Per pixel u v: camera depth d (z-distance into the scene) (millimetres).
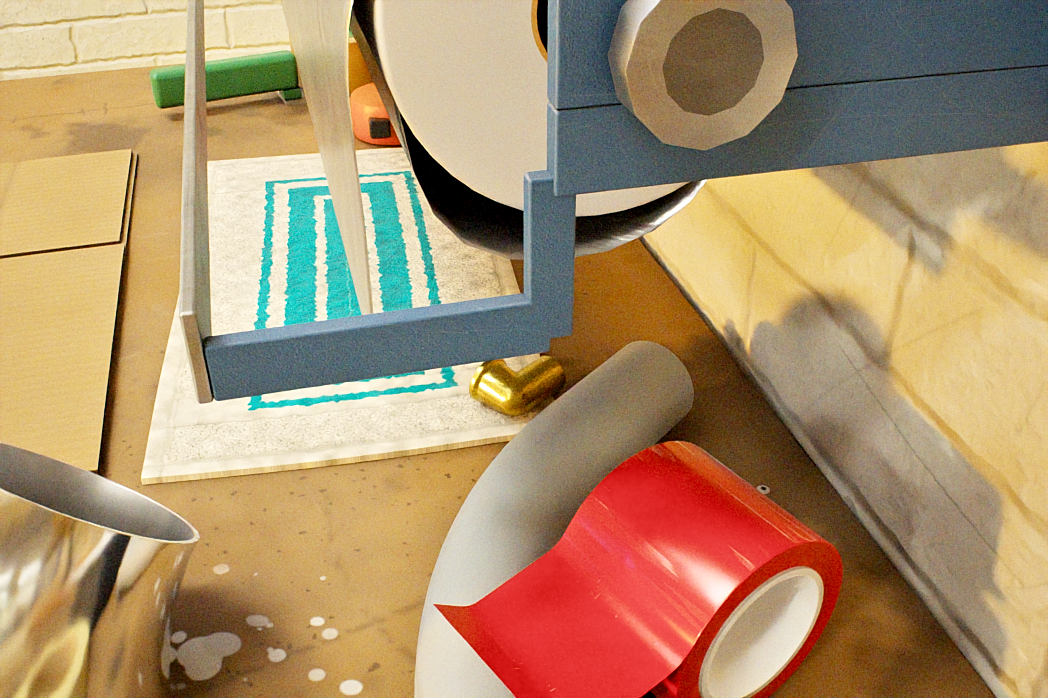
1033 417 373
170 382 586
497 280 683
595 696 349
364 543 484
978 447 407
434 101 282
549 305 262
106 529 335
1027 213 361
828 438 525
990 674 419
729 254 609
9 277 684
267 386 253
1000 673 412
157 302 670
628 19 216
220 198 791
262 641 434
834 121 254
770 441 546
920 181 419
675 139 227
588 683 353
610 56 223
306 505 506
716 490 386
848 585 460
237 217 763
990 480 402
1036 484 376
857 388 490
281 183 813
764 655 405
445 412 562
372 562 473
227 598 455
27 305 653
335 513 501
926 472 444
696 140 229
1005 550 399
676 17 212
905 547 469
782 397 569
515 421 554
